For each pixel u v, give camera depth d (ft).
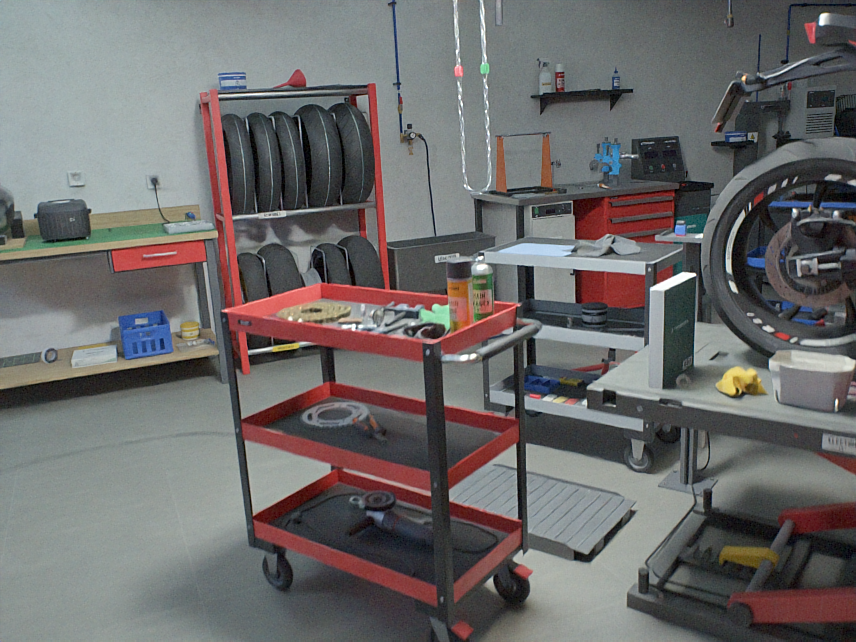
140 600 8.210
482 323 6.673
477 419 7.743
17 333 15.254
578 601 7.796
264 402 13.844
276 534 7.857
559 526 8.927
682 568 8.251
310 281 15.926
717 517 8.941
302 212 15.369
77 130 14.936
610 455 11.004
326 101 16.679
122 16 14.838
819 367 6.509
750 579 7.871
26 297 15.186
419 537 7.640
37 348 15.451
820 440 6.015
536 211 16.671
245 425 7.739
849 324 6.953
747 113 20.339
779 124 20.998
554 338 10.577
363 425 7.743
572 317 11.158
